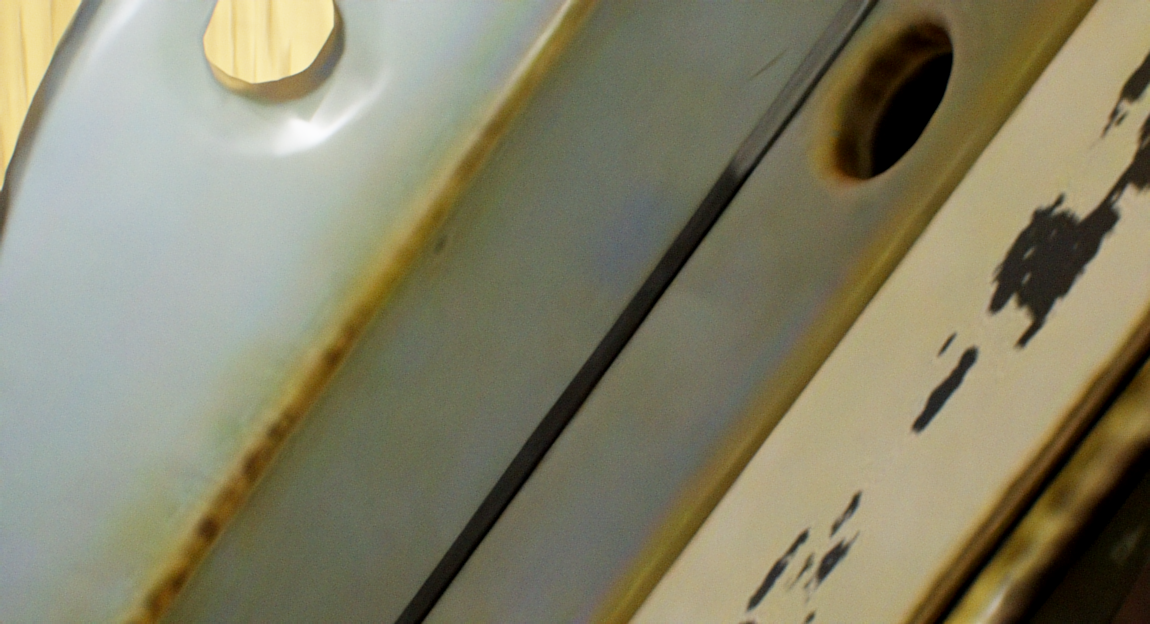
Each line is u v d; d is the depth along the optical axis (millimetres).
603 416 109
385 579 117
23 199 123
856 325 98
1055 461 88
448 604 112
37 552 131
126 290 126
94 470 130
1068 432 87
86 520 130
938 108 100
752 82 112
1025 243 93
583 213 118
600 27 124
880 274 99
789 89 108
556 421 111
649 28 120
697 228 109
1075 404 87
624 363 109
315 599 121
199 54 123
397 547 118
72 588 132
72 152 123
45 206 124
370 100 125
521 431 114
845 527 94
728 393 103
